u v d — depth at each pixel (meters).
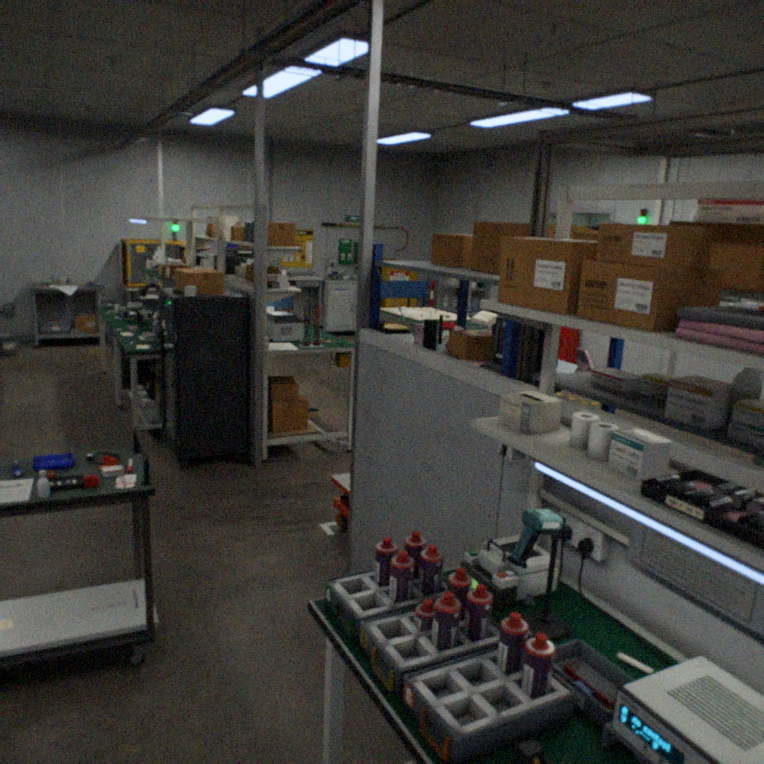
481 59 4.853
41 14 4.171
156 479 4.648
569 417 1.980
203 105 7.441
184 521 4.031
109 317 6.727
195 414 4.777
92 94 7.000
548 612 1.711
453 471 2.562
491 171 10.223
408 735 1.333
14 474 2.553
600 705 1.367
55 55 5.280
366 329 3.191
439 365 2.604
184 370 4.671
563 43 4.322
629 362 8.069
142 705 2.488
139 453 2.892
